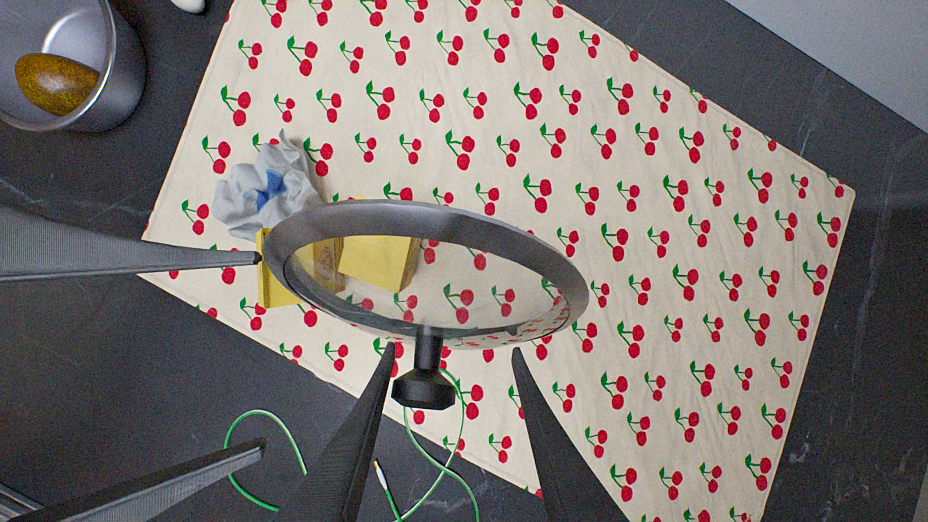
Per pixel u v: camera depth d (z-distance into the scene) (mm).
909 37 427
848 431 497
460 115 466
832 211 504
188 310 434
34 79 354
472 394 457
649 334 477
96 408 422
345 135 454
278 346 440
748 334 488
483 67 470
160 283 431
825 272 500
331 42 456
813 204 502
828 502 492
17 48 400
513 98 472
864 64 480
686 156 489
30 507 406
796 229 499
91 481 419
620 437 470
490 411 458
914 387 507
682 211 486
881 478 499
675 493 474
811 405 494
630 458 471
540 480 104
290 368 441
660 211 484
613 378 472
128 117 434
